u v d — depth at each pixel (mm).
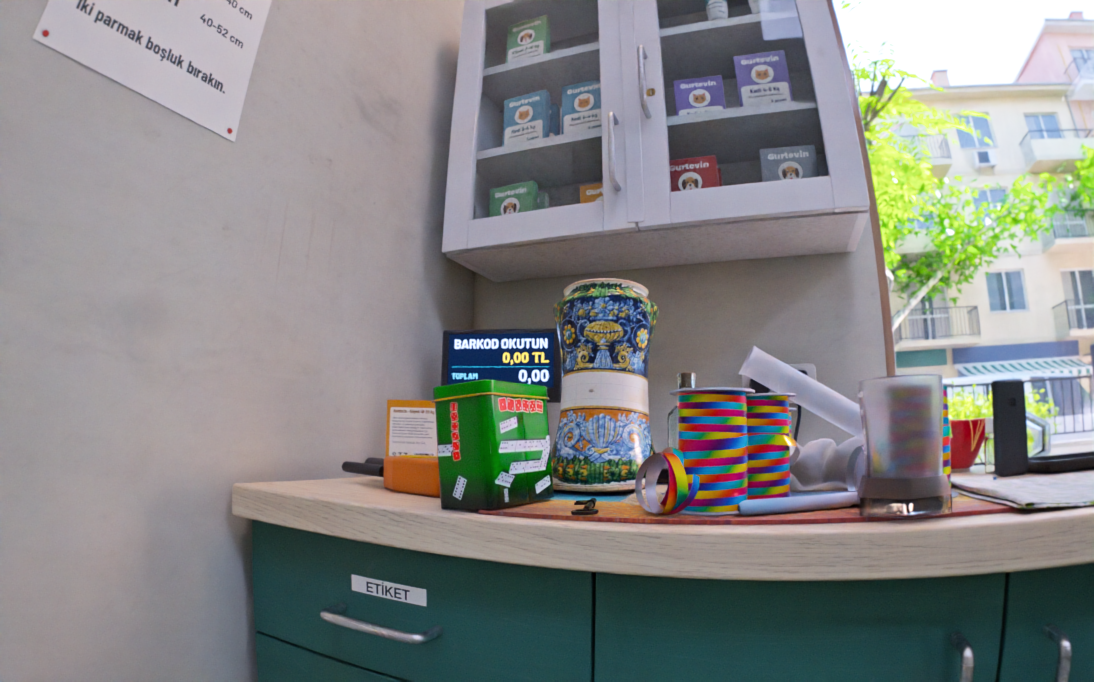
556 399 977
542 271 1155
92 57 468
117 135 510
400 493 652
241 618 626
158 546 535
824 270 1002
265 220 726
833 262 998
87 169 478
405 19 1045
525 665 481
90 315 485
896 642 371
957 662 348
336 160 865
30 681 357
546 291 1208
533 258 1069
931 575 349
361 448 891
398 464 665
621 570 437
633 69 956
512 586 500
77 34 446
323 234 836
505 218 1003
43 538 409
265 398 714
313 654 572
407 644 529
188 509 581
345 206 885
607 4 1007
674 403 1068
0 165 385
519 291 1232
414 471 646
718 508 469
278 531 618
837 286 988
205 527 600
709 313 1072
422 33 1104
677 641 437
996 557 332
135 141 533
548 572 490
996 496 397
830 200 799
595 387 672
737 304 1055
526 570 498
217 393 640
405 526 518
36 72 409
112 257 511
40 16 401
